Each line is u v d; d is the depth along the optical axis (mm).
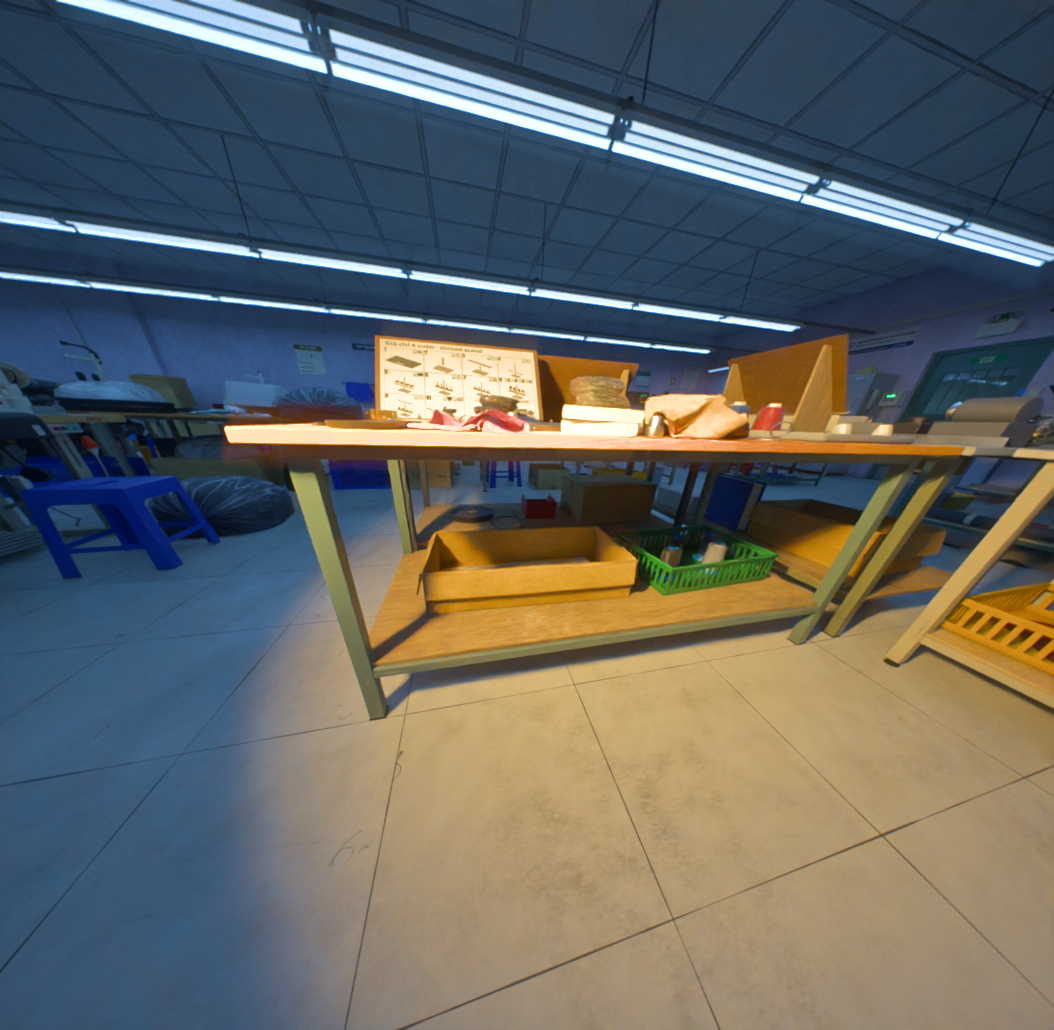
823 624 1053
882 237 3152
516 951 381
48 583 1117
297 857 454
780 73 1739
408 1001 346
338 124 2149
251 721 650
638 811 524
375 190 2767
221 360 5068
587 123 1373
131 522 1149
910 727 694
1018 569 1560
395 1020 335
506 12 1523
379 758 590
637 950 385
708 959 381
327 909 408
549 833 492
